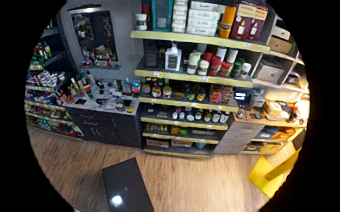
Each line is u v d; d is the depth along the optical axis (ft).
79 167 5.417
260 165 5.853
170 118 4.670
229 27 2.498
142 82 5.464
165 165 5.852
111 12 3.723
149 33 2.673
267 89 5.001
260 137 5.252
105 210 4.252
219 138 5.539
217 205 4.608
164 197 4.824
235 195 4.880
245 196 4.815
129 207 3.460
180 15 2.509
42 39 4.035
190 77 3.280
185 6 2.523
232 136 5.081
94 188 4.832
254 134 4.865
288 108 4.870
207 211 4.447
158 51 3.195
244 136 5.013
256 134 4.854
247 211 4.297
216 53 3.307
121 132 5.261
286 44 2.955
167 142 5.727
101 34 4.183
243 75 3.235
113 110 4.384
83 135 6.248
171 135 5.247
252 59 3.583
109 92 5.124
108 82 5.654
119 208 3.407
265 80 3.850
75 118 4.974
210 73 3.300
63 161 5.509
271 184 5.055
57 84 4.320
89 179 5.082
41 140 6.146
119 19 3.865
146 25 3.053
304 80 3.620
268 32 2.823
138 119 5.009
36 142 5.975
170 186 5.163
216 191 5.035
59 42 4.152
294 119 4.200
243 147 5.620
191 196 4.884
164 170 5.673
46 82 4.057
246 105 4.782
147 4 3.234
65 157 5.677
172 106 5.162
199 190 5.069
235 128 4.705
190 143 5.933
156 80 4.176
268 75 3.717
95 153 6.033
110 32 4.119
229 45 2.624
